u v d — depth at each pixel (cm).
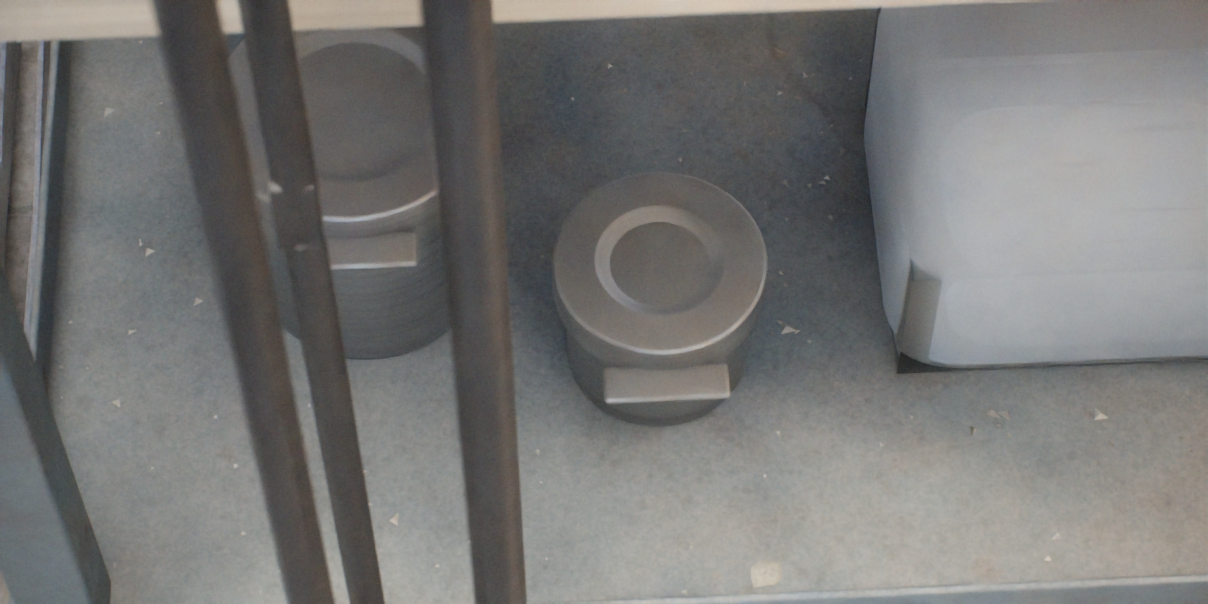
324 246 78.4
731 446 113.0
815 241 118.3
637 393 107.7
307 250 78.1
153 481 112.3
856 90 122.5
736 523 111.1
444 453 112.9
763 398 114.2
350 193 105.8
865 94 122.4
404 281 110.6
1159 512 111.2
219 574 110.0
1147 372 114.7
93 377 114.9
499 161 75.7
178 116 57.8
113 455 112.9
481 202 60.2
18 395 92.2
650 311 108.3
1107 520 111.0
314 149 107.3
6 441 94.3
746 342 112.6
